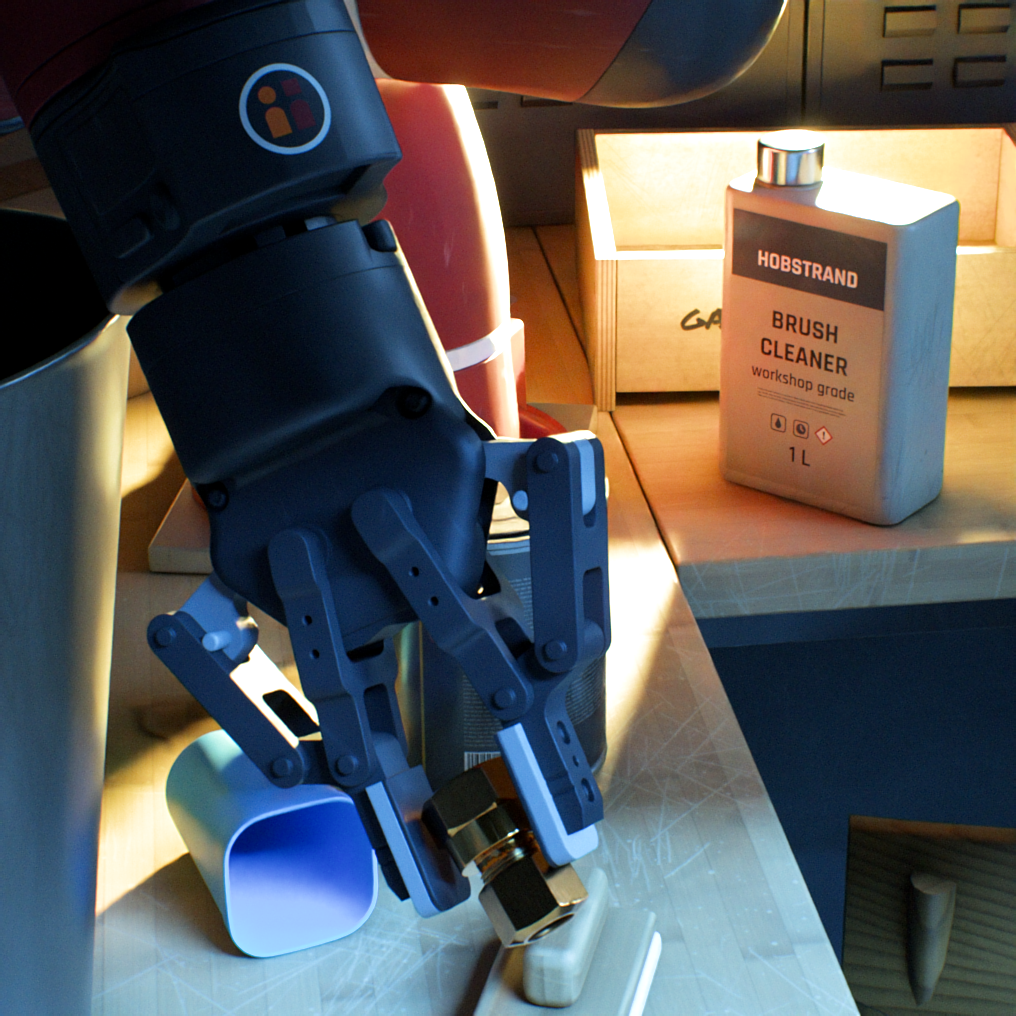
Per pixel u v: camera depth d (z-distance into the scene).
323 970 1.071
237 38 0.655
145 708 1.264
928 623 1.484
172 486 1.491
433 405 0.690
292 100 0.657
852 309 1.396
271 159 0.653
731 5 1.164
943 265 1.401
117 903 1.115
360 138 0.665
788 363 1.433
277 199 0.678
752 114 1.867
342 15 0.676
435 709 1.159
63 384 0.876
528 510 0.679
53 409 0.875
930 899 1.394
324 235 0.685
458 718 1.157
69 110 0.688
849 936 1.446
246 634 0.724
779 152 1.408
